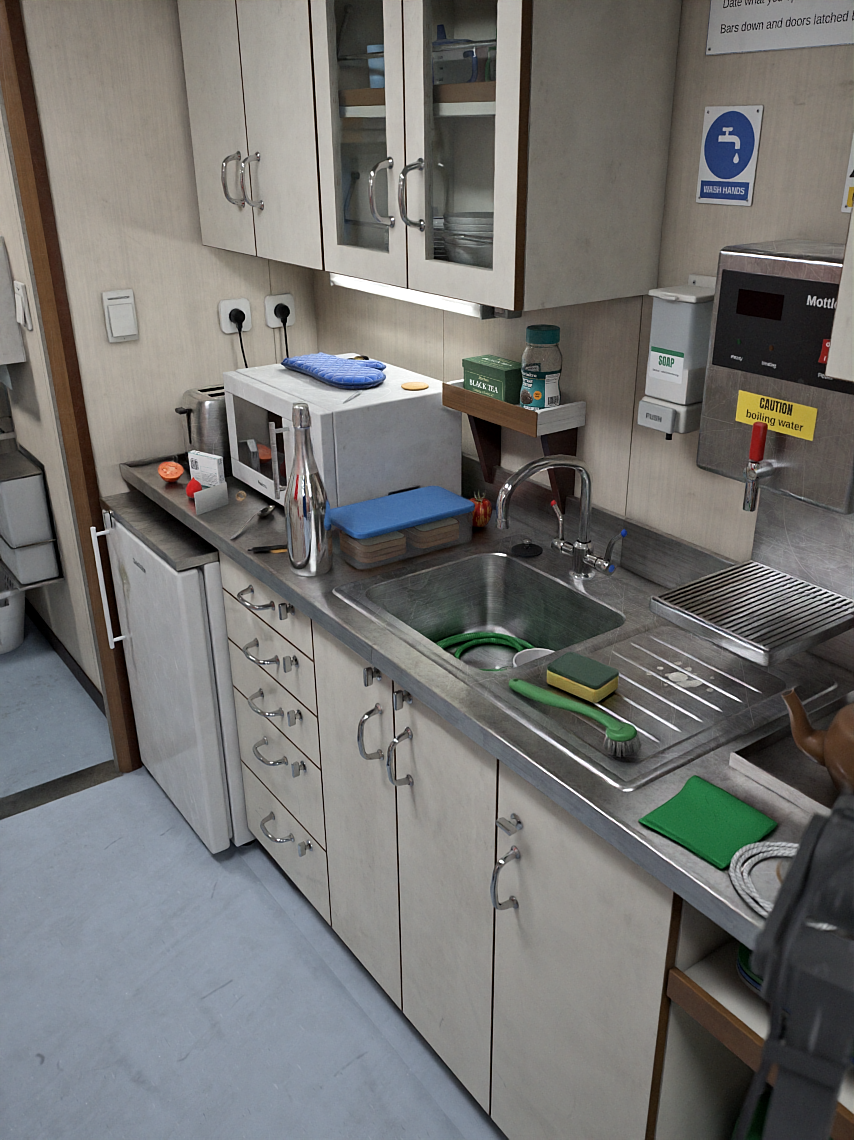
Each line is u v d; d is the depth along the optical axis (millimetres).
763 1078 575
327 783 1988
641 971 1284
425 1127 1830
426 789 1646
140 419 2522
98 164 2264
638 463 1853
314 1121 1843
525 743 1380
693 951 1267
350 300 2545
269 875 2444
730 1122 1527
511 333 2058
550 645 1921
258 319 2619
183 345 2523
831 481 1339
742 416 1431
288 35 1881
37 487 2975
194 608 2182
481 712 1454
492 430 2151
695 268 1637
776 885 1121
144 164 2322
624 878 1264
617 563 1933
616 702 1484
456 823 1590
